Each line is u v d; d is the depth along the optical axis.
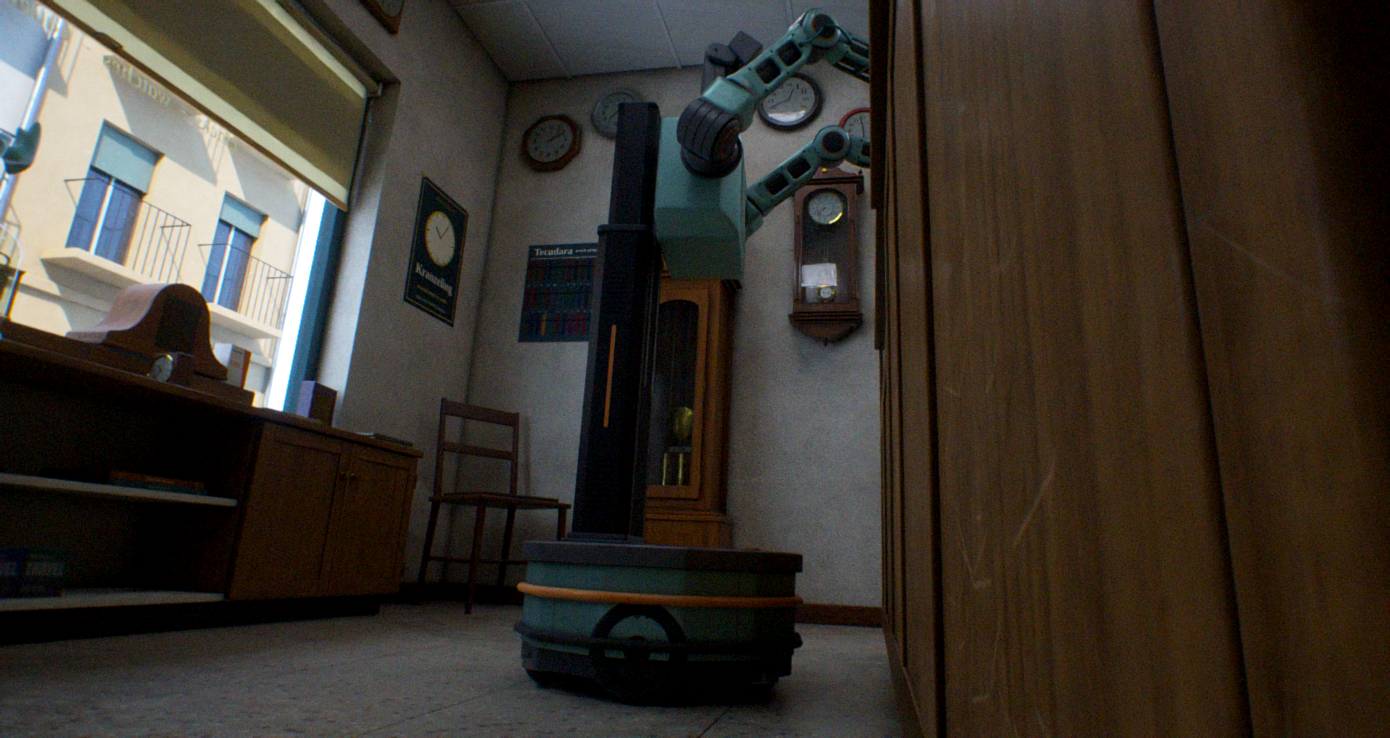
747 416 3.484
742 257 1.749
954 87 0.304
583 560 1.314
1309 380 0.052
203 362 2.199
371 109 3.269
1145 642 0.084
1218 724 0.066
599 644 1.254
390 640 1.923
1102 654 0.100
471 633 2.189
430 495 3.465
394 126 3.227
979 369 0.248
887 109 1.065
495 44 3.963
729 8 3.624
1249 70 0.060
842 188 3.546
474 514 3.615
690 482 3.184
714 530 3.097
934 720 0.370
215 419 2.115
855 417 3.385
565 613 1.324
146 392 1.789
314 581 2.267
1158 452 0.080
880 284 1.843
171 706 1.053
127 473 1.760
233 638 1.792
